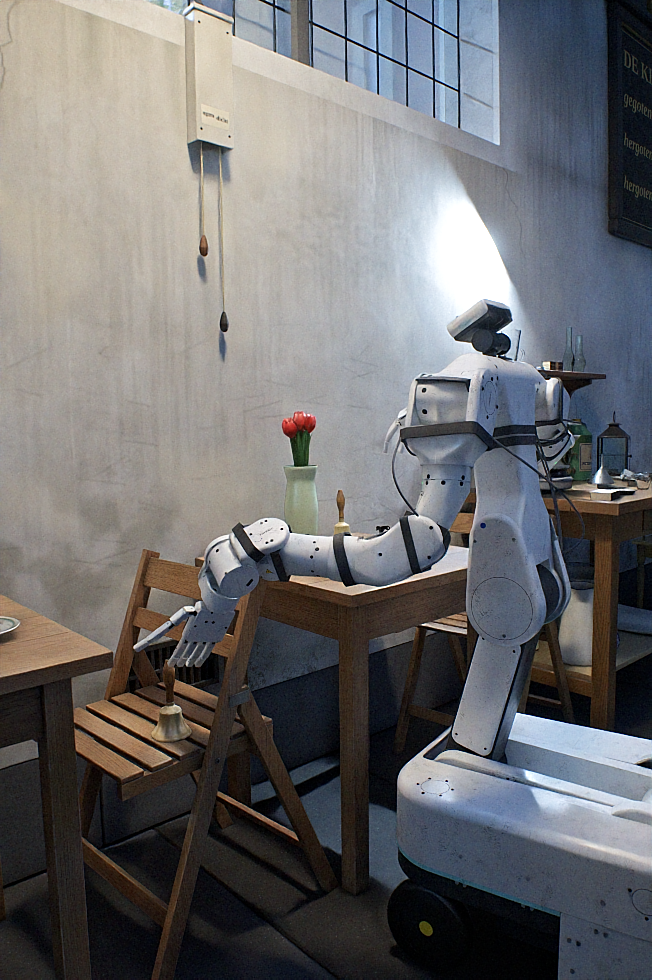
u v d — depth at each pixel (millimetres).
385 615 1704
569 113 3201
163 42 1867
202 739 1461
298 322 2226
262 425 2156
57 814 1178
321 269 2276
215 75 1921
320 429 2311
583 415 3413
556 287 3196
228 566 1318
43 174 1684
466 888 1351
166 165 1896
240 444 2107
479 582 1444
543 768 1574
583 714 2695
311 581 1673
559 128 3152
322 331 2293
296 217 2198
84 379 1783
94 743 1446
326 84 2247
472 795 1395
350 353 2380
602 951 1209
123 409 1857
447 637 2630
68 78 1708
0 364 1646
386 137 2436
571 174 3236
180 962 1466
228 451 2081
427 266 2611
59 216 1716
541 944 1413
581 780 1528
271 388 2171
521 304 3021
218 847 1880
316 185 2243
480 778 1462
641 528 2513
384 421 2505
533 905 1274
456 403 1268
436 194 2623
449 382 1282
